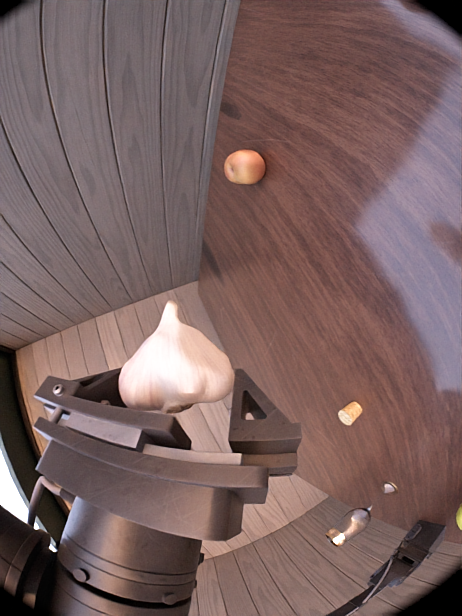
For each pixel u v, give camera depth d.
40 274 0.820
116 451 0.055
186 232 1.137
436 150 0.098
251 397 0.099
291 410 0.680
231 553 0.783
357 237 0.264
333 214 0.289
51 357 1.274
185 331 0.114
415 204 0.159
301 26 0.101
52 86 0.222
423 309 0.192
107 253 0.987
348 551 0.414
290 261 0.442
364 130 0.168
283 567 0.500
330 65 0.134
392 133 0.136
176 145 0.636
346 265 0.305
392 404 0.266
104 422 0.068
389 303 0.246
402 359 0.239
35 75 0.153
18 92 0.162
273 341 0.649
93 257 0.949
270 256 0.506
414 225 0.171
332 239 0.313
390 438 0.270
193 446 1.204
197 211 1.031
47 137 0.357
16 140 0.289
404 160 0.144
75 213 0.677
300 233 0.380
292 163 0.316
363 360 0.323
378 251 0.238
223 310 1.028
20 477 0.604
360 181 0.218
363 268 0.274
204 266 1.066
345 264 0.306
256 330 0.744
